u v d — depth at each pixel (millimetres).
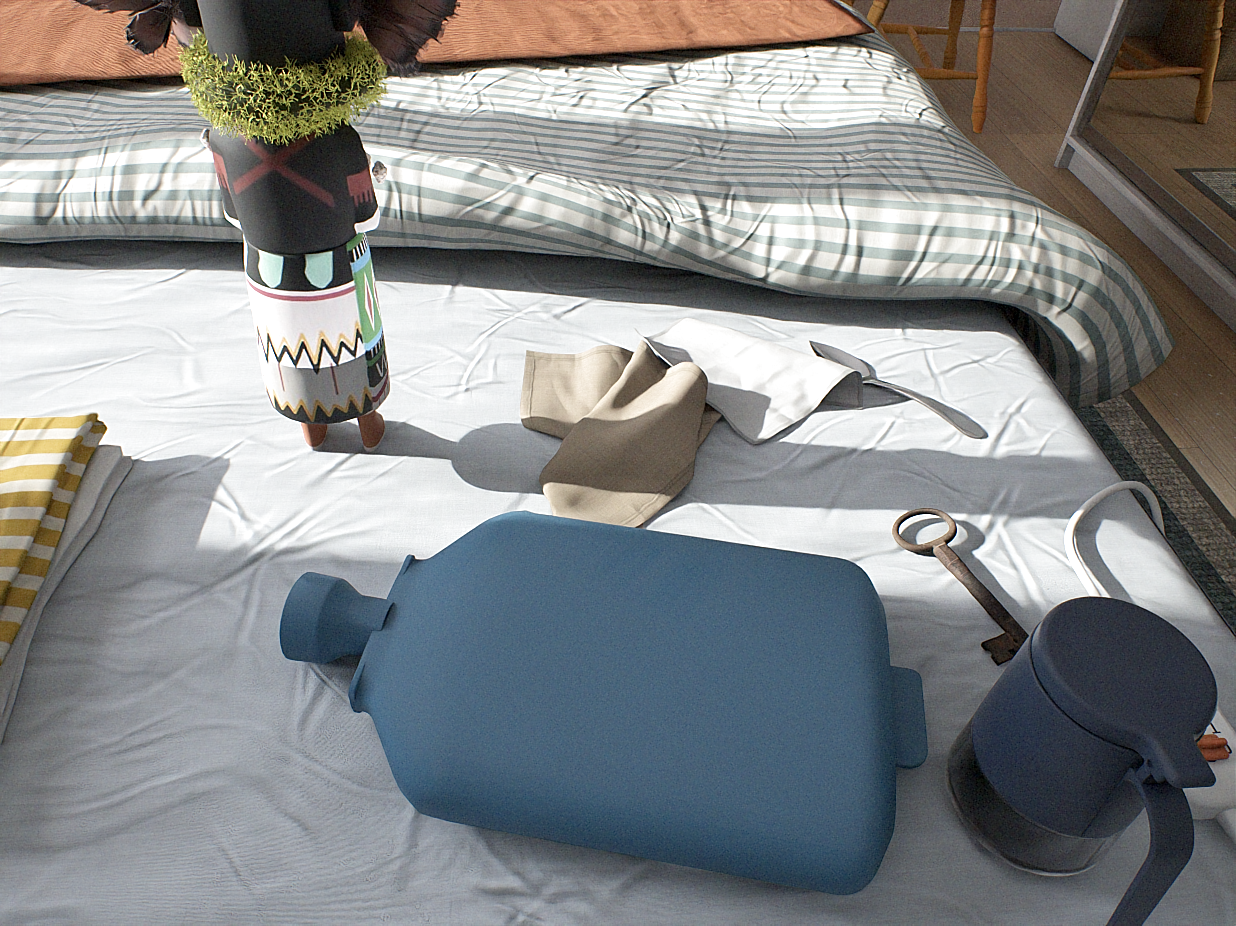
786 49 1110
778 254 769
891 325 800
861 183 813
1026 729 400
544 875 439
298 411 591
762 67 1067
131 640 528
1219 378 1694
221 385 703
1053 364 847
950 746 499
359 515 609
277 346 558
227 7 422
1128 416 1593
